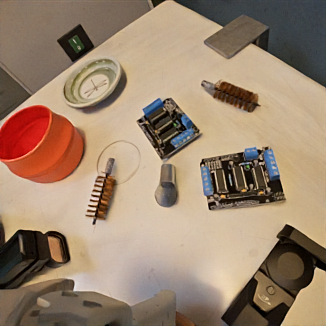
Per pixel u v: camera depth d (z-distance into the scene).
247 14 0.410
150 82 0.319
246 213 0.208
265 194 0.199
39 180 0.274
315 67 0.356
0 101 0.855
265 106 0.238
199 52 0.318
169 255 0.211
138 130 0.287
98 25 0.479
